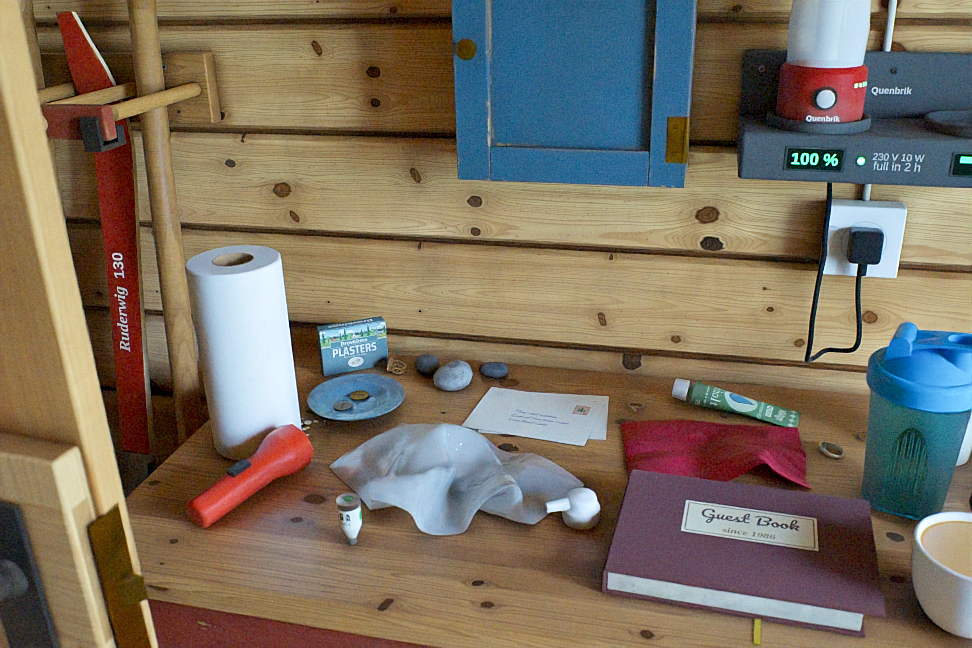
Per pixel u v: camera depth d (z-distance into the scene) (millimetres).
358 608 768
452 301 1210
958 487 910
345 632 810
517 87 990
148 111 1126
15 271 484
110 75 1150
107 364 1398
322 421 1070
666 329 1152
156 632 872
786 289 1094
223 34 1138
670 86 943
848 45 877
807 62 895
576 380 1154
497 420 1059
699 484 882
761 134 911
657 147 972
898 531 846
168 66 1148
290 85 1144
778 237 1071
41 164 467
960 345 797
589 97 976
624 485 930
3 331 505
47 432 526
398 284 1220
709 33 1000
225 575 810
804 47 892
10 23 438
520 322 1198
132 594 565
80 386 511
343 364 1184
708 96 1027
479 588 787
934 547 718
